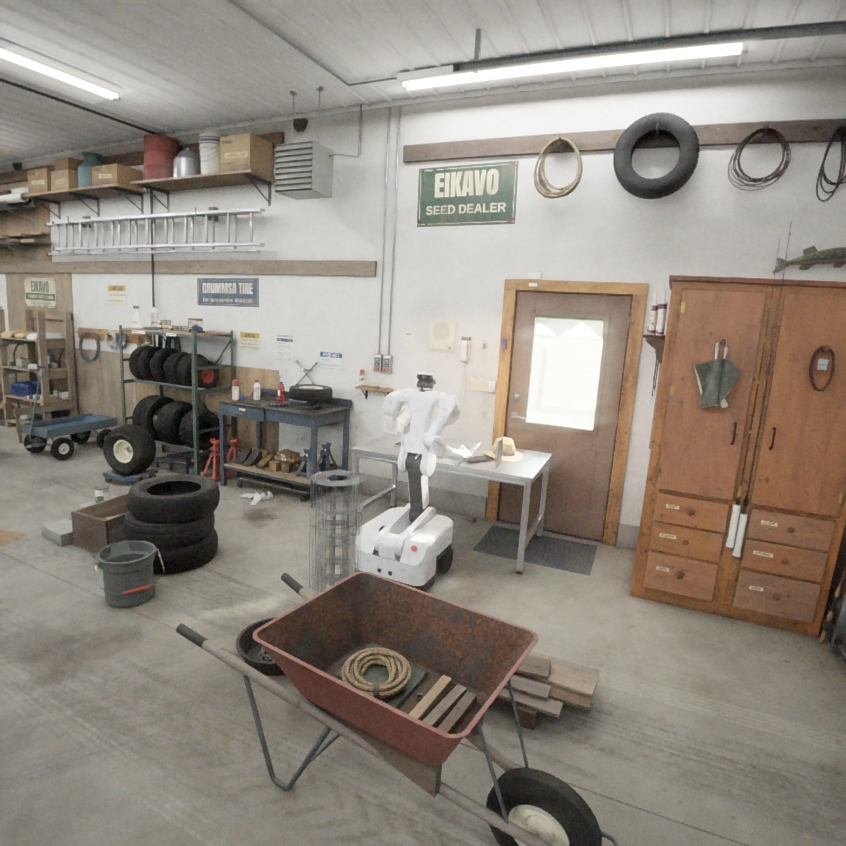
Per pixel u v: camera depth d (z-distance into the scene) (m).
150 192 5.734
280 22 3.425
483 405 4.757
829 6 2.804
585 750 2.252
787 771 2.154
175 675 2.570
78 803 1.839
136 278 6.356
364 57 3.843
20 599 3.106
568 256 4.268
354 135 4.887
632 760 2.204
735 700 2.596
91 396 7.032
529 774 1.679
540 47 3.583
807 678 2.779
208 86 4.491
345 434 5.295
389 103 4.687
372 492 5.354
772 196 3.630
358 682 1.921
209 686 2.513
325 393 4.997
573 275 4.275
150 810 1.843
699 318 3.182
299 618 2.024
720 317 3.134
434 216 4.681
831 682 2.747
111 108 5.078
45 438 6.158
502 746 2.257
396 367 5.062
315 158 4.454
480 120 4.392
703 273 3.886
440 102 4.508
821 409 2.984
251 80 4.339
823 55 3.329
